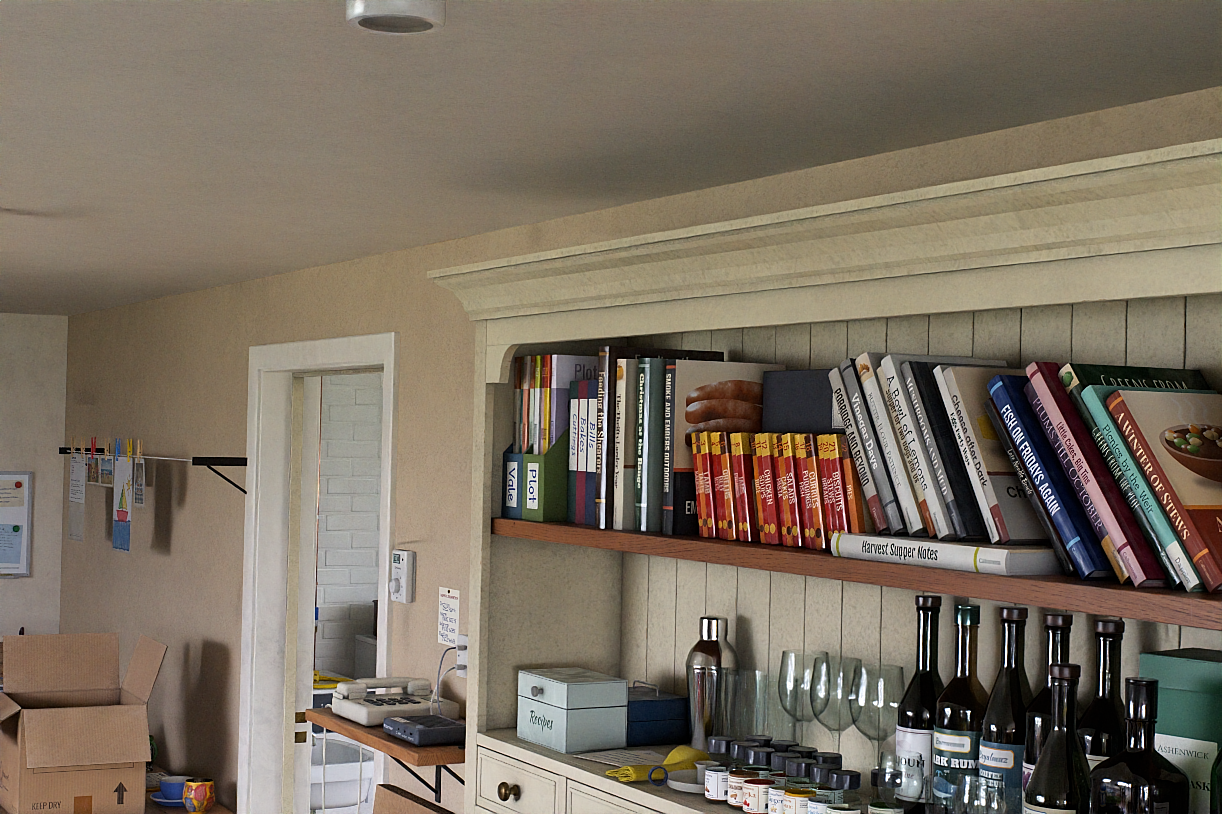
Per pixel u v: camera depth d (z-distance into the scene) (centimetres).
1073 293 189.9
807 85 218.0
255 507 508.4
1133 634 220.0
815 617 276.5
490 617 315.7
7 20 192.8
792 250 229.7
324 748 396.8
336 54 206.3
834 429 260.7
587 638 324.7
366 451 774.3
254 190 325.6
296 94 231.5
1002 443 213.4
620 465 284.2
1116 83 212.5
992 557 204.4
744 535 256.8
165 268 490.0
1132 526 192.0
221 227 386.8
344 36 196.8
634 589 323.9
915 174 261.1
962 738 235.4
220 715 533.0
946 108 230.8
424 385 410.9
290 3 182.1
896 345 261.3
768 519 251.3
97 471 607.6
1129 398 194.5
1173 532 186.9
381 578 425.1
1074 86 214.9
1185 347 214.6
